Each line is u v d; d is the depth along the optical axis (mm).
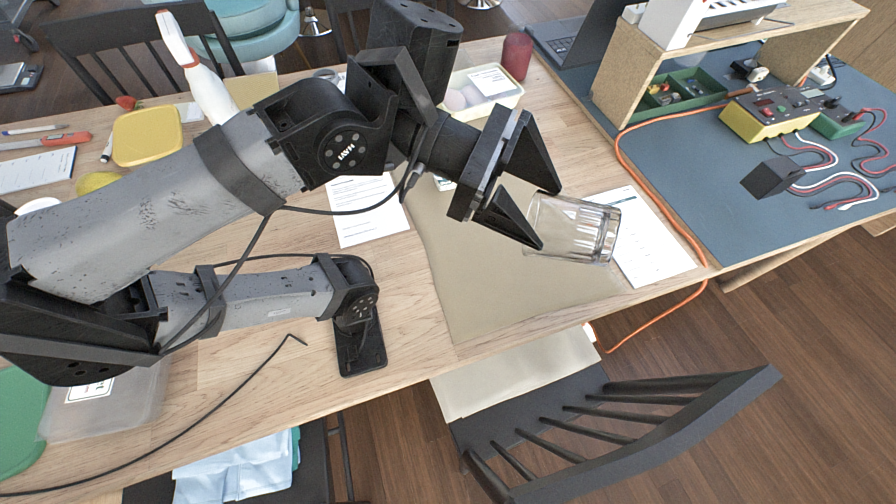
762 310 1406
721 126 829
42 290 213
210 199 240
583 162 782
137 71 955
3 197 710
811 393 1242
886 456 1143
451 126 311
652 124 830
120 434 491
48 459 475
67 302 229
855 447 1155
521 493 364
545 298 604
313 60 2285
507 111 322
